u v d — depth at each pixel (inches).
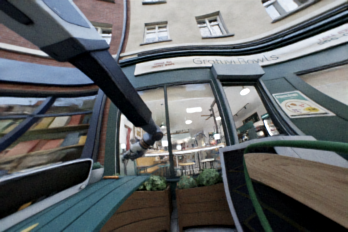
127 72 90.55
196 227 37.28
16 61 93.64
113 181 17.58
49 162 85.95
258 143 14.03
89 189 15.06
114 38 119.31
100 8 142.89
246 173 16.90
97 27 134.59
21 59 99.68
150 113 16.61
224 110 70.70
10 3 6.67
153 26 134.21
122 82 11.16
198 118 217.07
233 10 127.25
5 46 101.36
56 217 10.93
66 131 96.55
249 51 92.94
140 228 37.25
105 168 58.81
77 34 7.29
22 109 108.32
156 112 166.89
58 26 6.80
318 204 10.50
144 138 18.60
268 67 86.04
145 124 15.43
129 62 93.33
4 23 7.33
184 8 140.89
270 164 12.74
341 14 91.75
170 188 51.38
